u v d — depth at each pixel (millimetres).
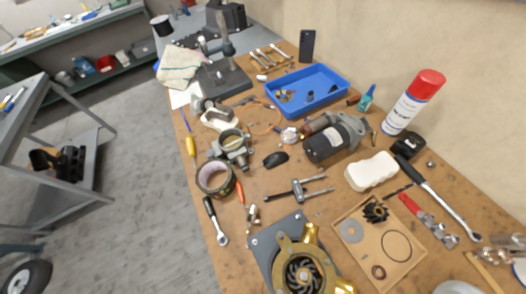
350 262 361
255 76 764
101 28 2414
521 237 294
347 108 604
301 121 593
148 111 2138
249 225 412
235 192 482
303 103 626
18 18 1930
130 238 1298
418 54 409
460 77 354
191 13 1410
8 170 845
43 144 1654
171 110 706
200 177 465
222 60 802
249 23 1096
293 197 457
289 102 643
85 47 2479
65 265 1226
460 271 324
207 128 624
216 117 582
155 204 1437
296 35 835
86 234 1349
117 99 2397
